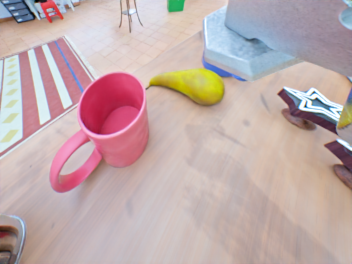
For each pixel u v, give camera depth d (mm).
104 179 174
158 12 3001
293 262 140
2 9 3079
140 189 165
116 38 2233
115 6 3563
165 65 320
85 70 1667
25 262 147
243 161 180
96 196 165
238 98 243
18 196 176
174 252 140
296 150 190
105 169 180
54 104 1326
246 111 225
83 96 161
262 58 58
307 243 146
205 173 172
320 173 177
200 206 155
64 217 159
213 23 80
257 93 249
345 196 167
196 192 162
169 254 139
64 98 1369
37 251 149
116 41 2158
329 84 262
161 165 179
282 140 197
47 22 3007
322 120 182
